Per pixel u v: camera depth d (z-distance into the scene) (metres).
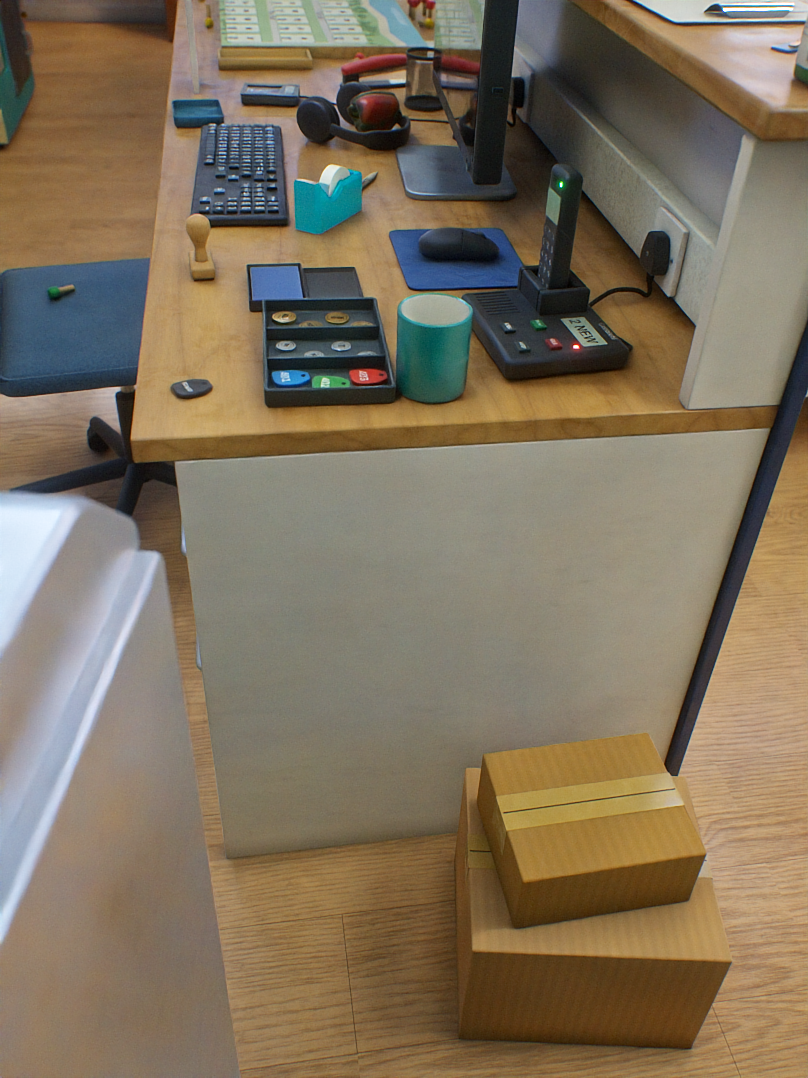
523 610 1.223
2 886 0.446
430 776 1.404
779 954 1.369
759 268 0.974
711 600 1.264
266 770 1.339
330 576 1.138
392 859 1.461
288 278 1.263
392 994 1.304
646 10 1.152
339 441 1.024
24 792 0.475
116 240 3.219
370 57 2.009
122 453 2.072
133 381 1.681
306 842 1.457
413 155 1.671
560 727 1.380
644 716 1.394
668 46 1.032
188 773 0.749
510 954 1.127
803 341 1.032
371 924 1.380
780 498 2.223
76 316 1.783
